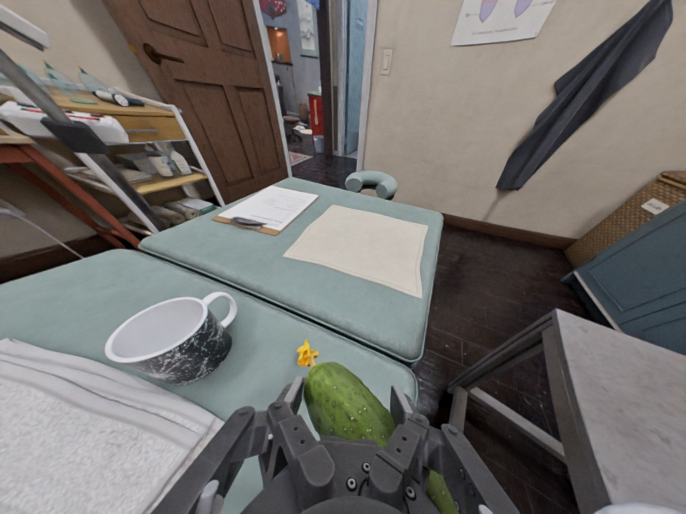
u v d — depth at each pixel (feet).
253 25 5.743
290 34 19.583
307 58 19.983
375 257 1.716
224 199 6.134
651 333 3.436
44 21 3.931
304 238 1.852
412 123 5.646
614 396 1.233
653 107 4.409
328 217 2.178
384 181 3.145
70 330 1.135
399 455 0.317
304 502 0.258
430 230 2.119
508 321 4.116
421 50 4.853
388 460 0.296
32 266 4.310
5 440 0.812
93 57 4.269
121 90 4.550
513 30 4.327
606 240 5.061
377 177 3.329
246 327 1.164
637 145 4.696
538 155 4.761
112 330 1.134
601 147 4.820
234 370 0.999
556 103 4.481
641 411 1.202
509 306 4.406
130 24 4.051
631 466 1.042
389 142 6.138
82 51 4.184
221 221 1.955
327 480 0.262
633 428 1.143
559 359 1.411
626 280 3.927
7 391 0.902
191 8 4.695
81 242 4.608
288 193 2.544
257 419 0.406
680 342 3.194
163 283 1.371
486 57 4.589
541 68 4.459
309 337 1.140
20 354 1.024
